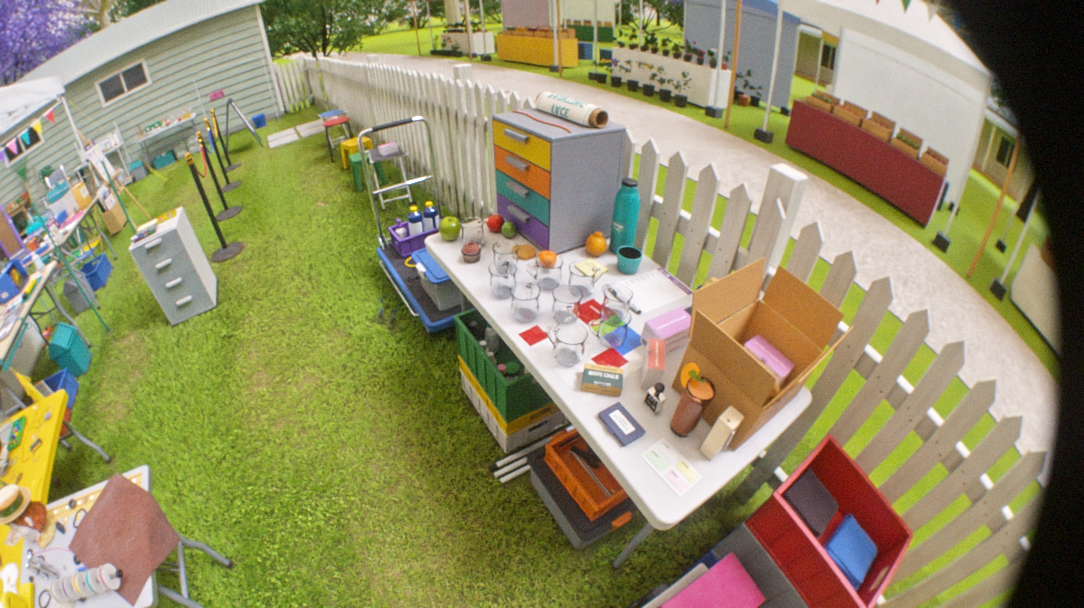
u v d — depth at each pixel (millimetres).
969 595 343
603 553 1302
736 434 744
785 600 730
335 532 1484
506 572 1301
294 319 2420
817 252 756
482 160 2245
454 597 1270
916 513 569
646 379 890
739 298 827
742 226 956
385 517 1499
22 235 5663
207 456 1777
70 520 884
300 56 6521
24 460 1199
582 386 923
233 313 2545
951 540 444
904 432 607
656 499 727
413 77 2599
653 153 1151
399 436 1771
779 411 801
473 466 1632
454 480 1598
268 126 6690
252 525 1513
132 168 5930
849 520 697
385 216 3188
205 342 2369
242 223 3570
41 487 1104
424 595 1290
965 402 424
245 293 2654
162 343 2416
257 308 2544
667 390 904
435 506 1528
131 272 3286
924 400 541
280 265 2894
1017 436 274
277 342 2285
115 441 1863
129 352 2420
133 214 4589
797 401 815
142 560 803
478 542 1409
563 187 1155
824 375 837
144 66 5217
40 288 1865
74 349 2235
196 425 1918
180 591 1307
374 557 1392
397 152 3032
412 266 2308
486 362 1467
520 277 1259
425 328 2201
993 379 343
